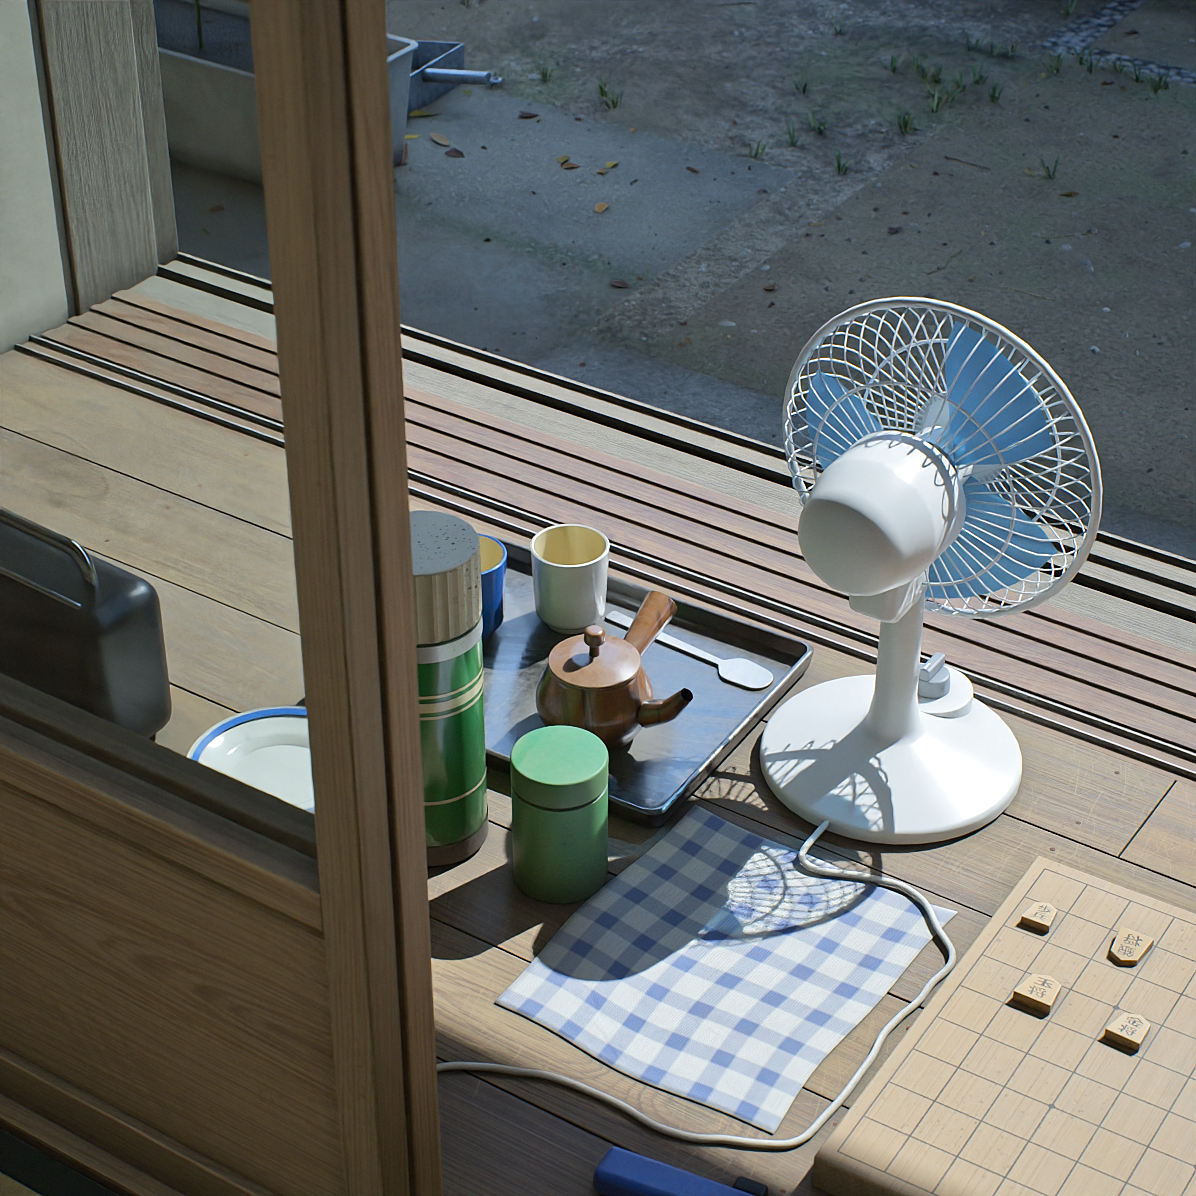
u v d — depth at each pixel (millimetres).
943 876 1910
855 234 3843
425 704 1826
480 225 3866
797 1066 1739
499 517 2334
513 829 1873
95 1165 1664
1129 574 2258
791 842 1942
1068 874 1868
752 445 2441
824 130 4167
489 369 2570
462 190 3970
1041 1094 1681
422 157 4074
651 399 3420
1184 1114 1666
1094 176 4018
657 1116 1702
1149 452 3306
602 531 2310
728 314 3625
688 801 1983
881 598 1866
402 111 3994
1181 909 1836
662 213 3902
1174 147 4112
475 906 1880
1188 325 3600
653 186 3984
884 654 1950
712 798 1987
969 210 3914
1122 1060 1707
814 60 4418
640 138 4138
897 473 1794
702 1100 1712
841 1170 1626
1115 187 3984
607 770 1846
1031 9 4621
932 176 4017
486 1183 1652
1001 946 1802
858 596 1877
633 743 2037
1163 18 4585
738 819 1965
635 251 3793
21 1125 1694
